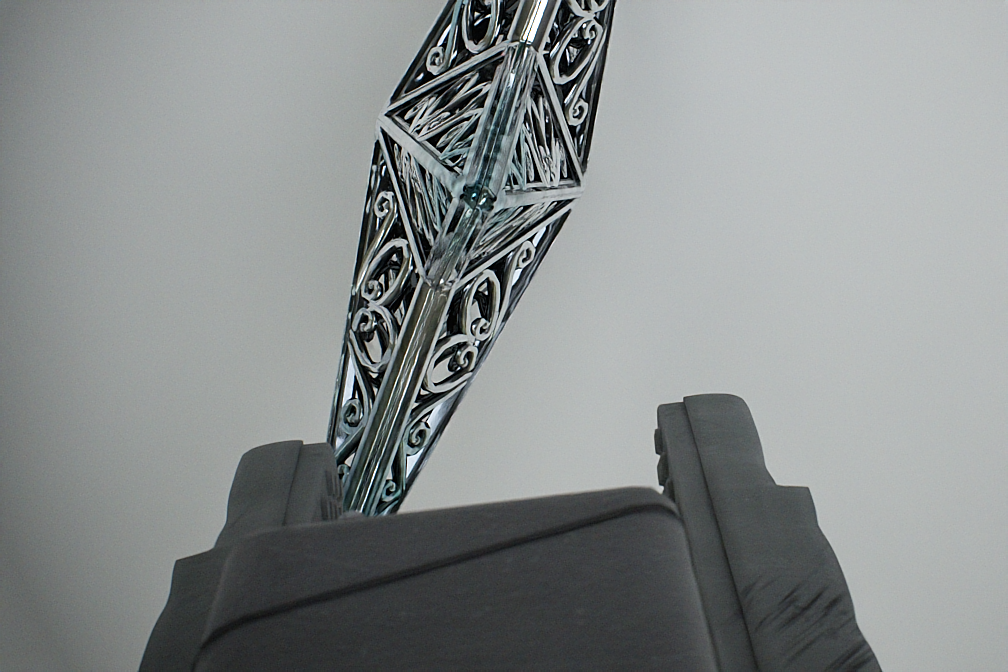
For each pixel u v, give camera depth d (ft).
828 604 0.660
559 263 1.805
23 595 1.800
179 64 1.756
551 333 1.812
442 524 0.476
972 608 1.877
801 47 1.801
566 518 0.473
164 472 1.797
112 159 1.761
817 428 1.844
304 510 0.777
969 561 1.871
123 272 1.773
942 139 1.822
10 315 1.769
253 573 0.459
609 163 1.798
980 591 1.875
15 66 1.745
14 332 1.771
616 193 1.802
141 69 1.754
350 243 1.787
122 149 1.761
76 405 1.784
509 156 1.165
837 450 1.848
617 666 0.402
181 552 1.807
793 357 1.834
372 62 1.770
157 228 1.771
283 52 1.763
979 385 1.852
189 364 1.788
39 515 1.792
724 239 1.815
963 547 1.869
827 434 1.845
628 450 1.831
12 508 1.790
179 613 0.695
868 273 1.830
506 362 1.812
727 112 1.802
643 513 0.473
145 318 1.780
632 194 1.803
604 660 0.405
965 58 1.815
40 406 1.781
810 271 1.826
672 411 0.843
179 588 0.717
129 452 1.793
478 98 1.269
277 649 0.422
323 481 0.813
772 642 0.636
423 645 0.418
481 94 1.271
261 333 1.790
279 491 0.794
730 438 0.808
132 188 1.765
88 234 1.767
